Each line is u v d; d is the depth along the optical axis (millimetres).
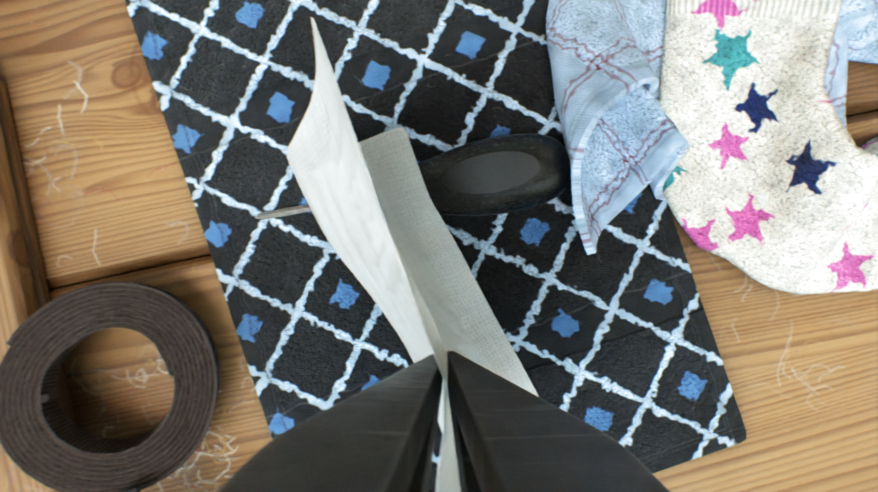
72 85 281
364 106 279
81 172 280
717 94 271
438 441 277
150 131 281
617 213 276
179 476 279
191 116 277
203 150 277
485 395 108
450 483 151
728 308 285
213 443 279
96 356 279
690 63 269
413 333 201
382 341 278
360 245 203
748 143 271
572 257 280
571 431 91
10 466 269
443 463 141
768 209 265
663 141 247
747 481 284
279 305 277
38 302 271
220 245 277
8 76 280
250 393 280
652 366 279
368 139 258
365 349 277
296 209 271
